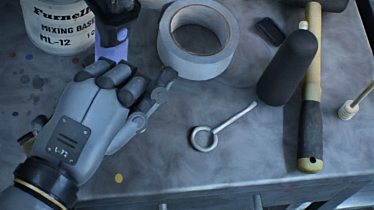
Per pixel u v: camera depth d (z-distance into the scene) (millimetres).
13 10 777
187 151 721
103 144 530
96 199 678
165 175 702
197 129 732
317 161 715
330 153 751
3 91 720
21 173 512
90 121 525
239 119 754
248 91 776
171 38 740
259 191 795
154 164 707
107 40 616
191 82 768
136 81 556
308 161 714
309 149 720
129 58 771
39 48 756
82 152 526
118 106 527
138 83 554
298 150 728
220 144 733
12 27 765
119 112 528
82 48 755
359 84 809
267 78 726
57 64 750
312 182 747
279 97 738
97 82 531
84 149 526
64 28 699
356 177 755
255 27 827
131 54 774
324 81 802
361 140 768
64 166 528
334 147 756
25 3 681
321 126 739
